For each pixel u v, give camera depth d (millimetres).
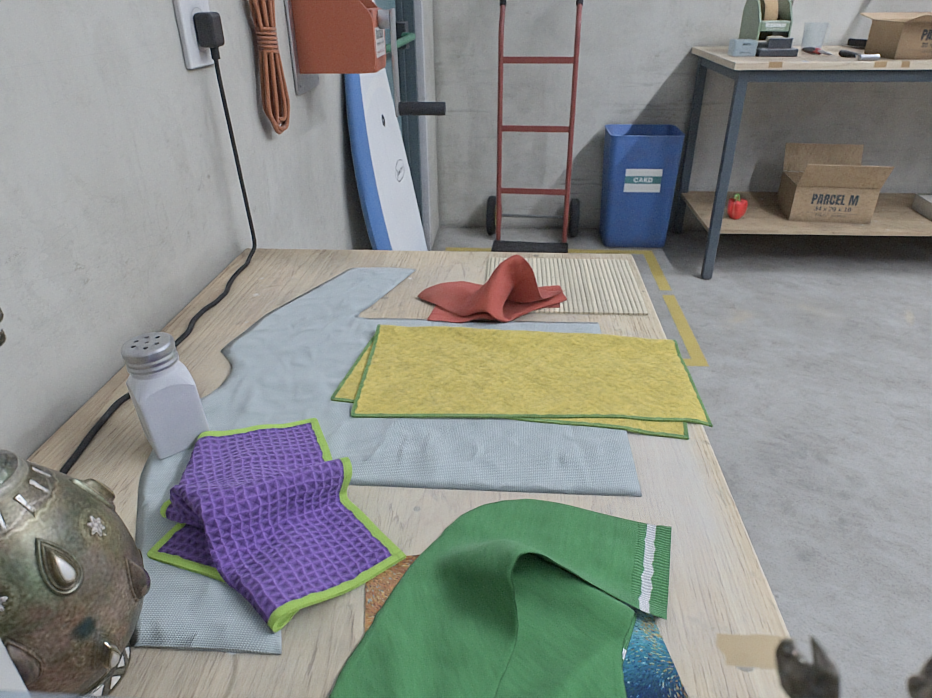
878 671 1270
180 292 815
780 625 405
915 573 1479
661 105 3255
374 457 549
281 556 438
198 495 444
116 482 528
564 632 396
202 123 861
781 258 3167
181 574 442
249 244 1025
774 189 3412
